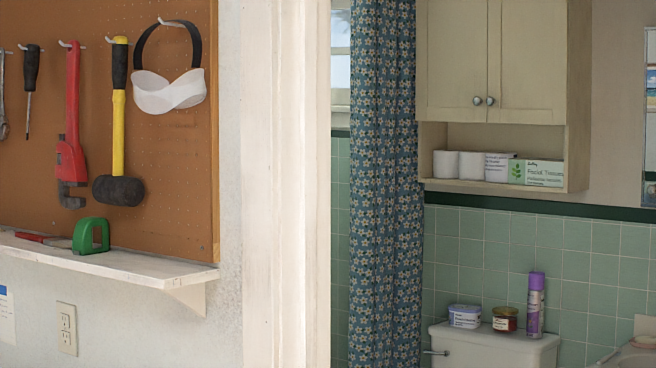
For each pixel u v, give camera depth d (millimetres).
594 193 3167
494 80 3160
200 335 1718
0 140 2011
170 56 1677
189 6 1634
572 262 3235
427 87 3343
